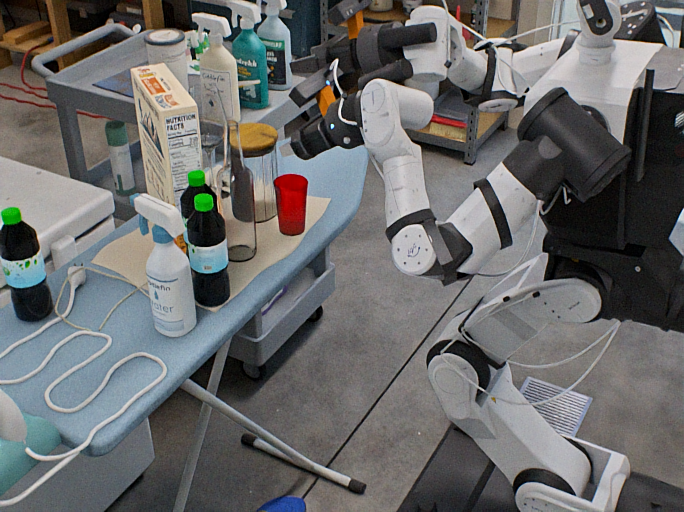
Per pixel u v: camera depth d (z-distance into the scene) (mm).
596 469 2033
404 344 2837
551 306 1662
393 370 2734
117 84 2482
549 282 1654
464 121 3850
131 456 2275
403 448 2466
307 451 2459
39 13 5121
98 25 4705
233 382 2693
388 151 1438
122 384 1377
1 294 1733
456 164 3831
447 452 2190
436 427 2532
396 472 2394
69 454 1234
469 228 1355
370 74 1510
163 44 2225
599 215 1500
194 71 2537
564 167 1309
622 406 2598
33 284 1460
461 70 1659
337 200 1836
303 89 1512
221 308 1536
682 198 1424
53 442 1268
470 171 3779
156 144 1570
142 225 1408
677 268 1612
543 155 1306
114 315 1521
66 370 1405
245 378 2708
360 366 2750
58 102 2434
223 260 1489
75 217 1857
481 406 1898
